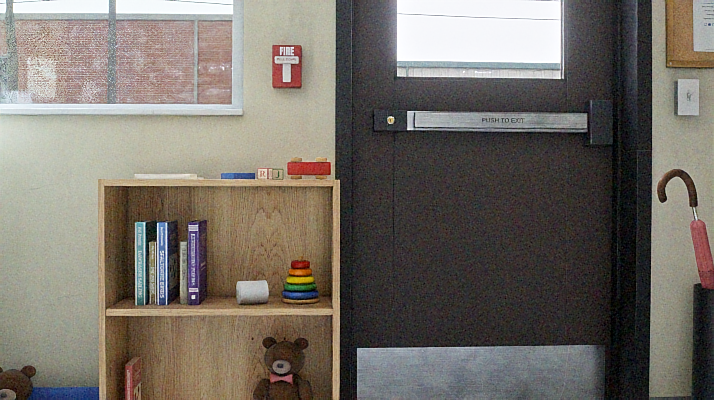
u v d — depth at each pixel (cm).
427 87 258.4
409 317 259.0
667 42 244.1
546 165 261.0
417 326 259.2
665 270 246.5
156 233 231.7
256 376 237.4
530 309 261.3
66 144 235.5
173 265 225.9
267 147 239.0
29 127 234.8
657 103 245.7
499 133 260.0
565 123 253.2
